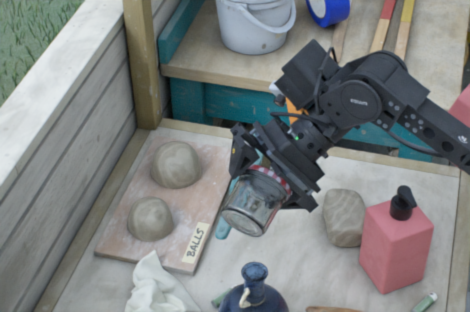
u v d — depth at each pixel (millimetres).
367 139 1680
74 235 1359
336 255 1323
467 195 1432
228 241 1344
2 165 1108
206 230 1345
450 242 1346
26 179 1150
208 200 1398
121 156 1501
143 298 1195
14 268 1159
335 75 990
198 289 1268
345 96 952
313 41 1010
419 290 1270
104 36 1345
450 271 1303
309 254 1324
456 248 1339
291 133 1018
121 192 1428
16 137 1152
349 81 936
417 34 1719
